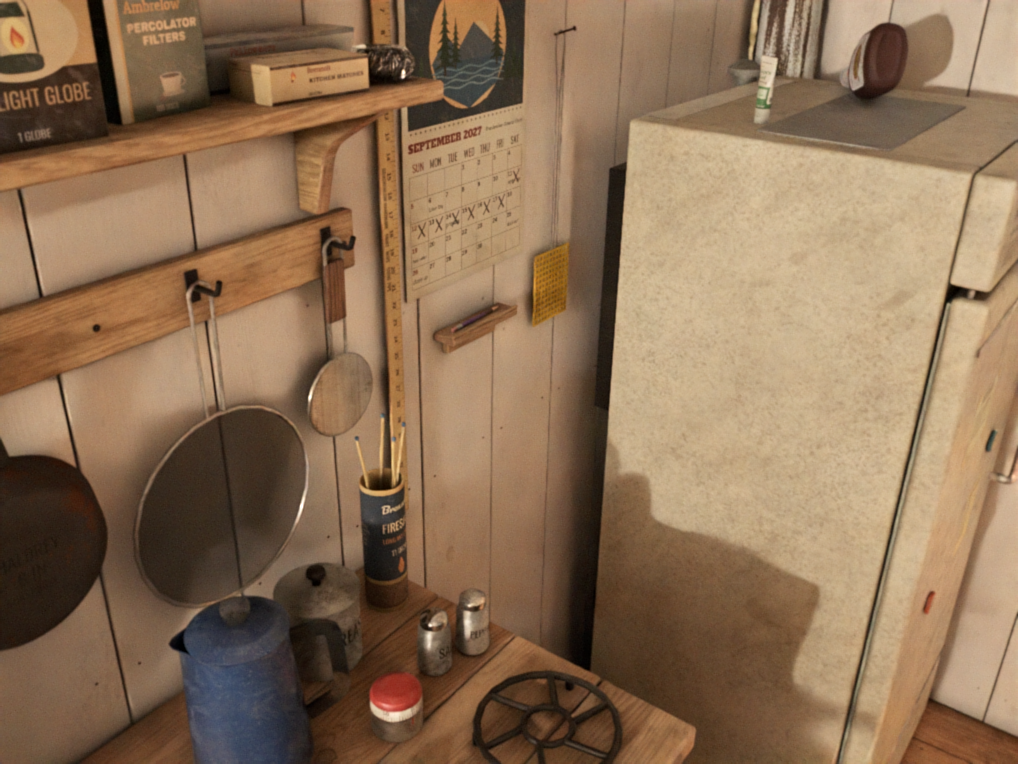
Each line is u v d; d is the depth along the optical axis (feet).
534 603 6.434
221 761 3.425
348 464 4.461
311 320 4.002
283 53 3.122
